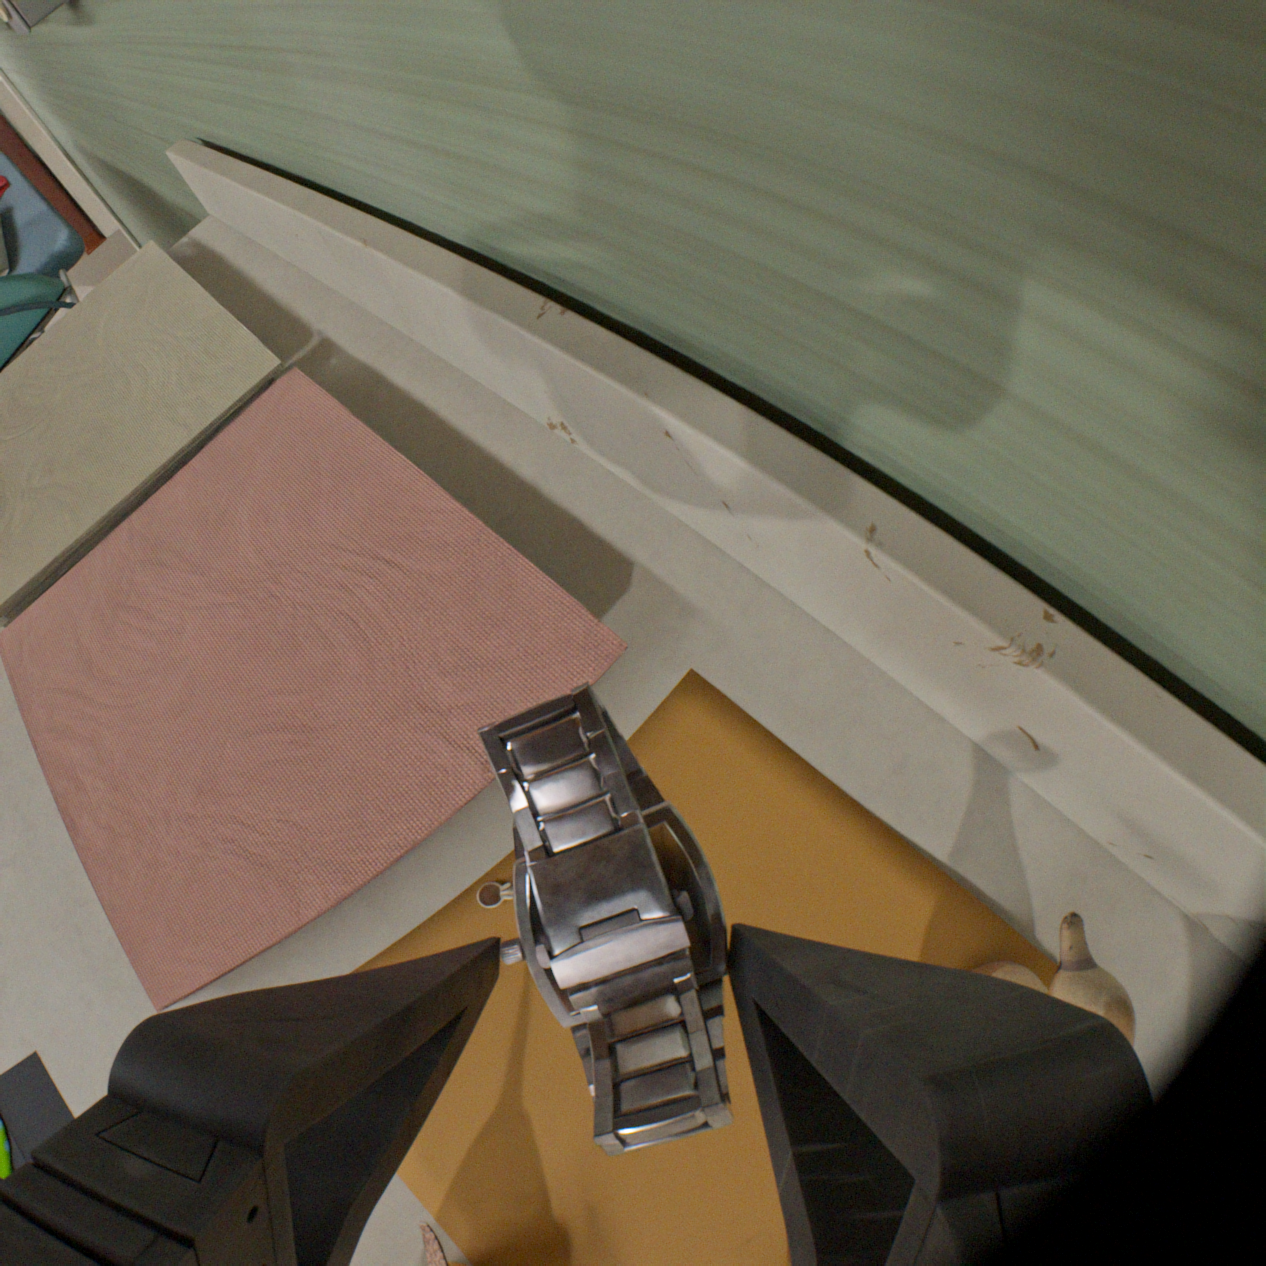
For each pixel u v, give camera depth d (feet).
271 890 0.642
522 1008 0.481
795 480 0.521
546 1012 0.467
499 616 0.748
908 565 0.408
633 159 0.557
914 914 0.325
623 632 0.726
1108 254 0.187
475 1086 0.433
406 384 1.155
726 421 0.598
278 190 1.305
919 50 0.245
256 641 0.884
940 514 0.434
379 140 0.963
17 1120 0.542
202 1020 0.172
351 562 0.896
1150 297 0.168
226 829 0.719
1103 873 0.212
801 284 0.466
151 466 1.210
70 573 1.136
